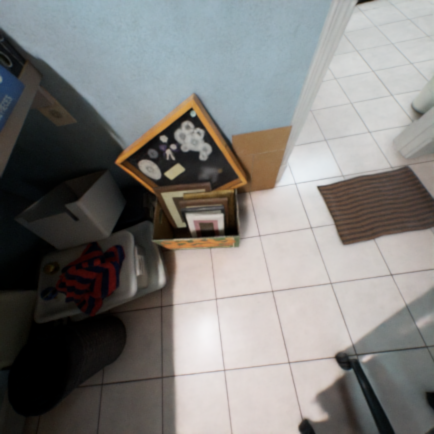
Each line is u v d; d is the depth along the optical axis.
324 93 1.385
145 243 0.911
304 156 1.188
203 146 0.699
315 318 0.843
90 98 0.545
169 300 0.945
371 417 0.700
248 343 0.835
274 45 0.482
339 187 1.069
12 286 0.865
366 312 0.829
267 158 0.880
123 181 0.961
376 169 1.095
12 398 0.576
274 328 0.846
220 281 0.952
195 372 0.816
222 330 0.867
